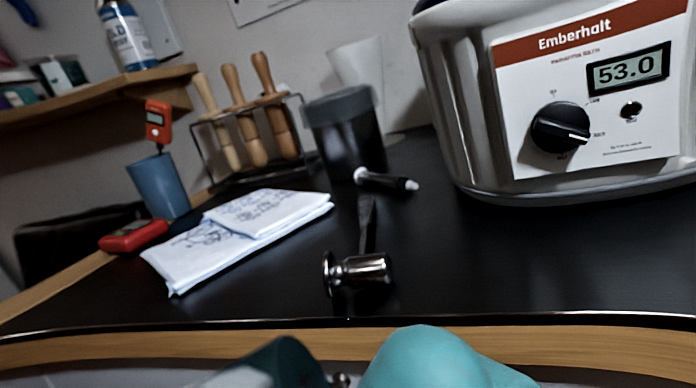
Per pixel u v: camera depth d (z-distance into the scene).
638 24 0.235
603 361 0.218
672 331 0.200
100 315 0.387
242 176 0.826
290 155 0.700
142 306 0.378
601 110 0.256
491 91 0.285
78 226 1.069
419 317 0.245
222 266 0.395
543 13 0.249
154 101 0.601
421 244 0.329
